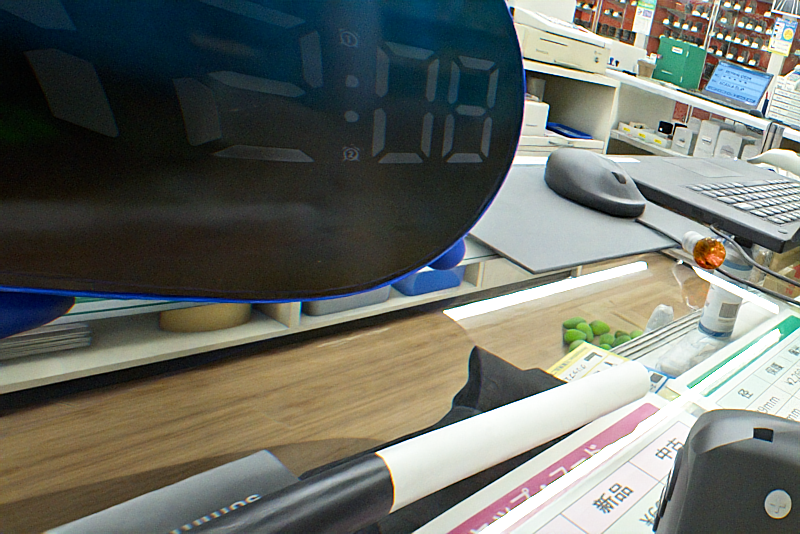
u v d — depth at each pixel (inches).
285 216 7.29
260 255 7.25
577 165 16.65
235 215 6.96
